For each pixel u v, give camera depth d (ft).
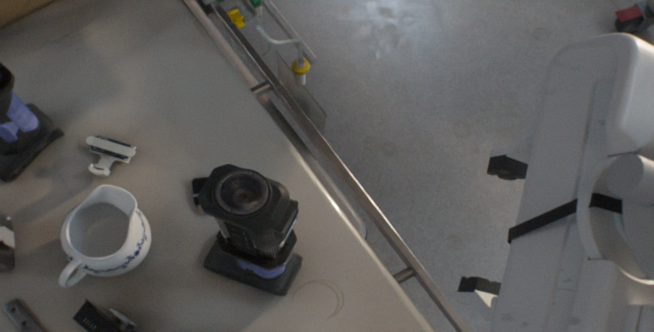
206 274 2.929
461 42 6.141
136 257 2.777
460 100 5.990
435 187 5.777
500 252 5.635
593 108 1.276
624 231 1.149
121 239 2.942
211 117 3.119
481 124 5.933
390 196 5.751
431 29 6.171
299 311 2.893
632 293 1.117
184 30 3.235
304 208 3.013
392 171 5.809
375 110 5.953
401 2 6.241
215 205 1.856
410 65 6.072
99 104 3.129
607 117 1.175
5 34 3.223
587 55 1.306
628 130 1.152
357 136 5.887
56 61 3.186
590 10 6.262
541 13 6.240
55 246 2.949
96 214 2.943
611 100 1.182
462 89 6.018
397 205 5.731
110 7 3.266
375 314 2.894
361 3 6.231
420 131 5.908
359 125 5.914
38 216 2.984
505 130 5.922
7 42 3.211
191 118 3.117
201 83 3.163
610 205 1.136
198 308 2.889
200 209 2.981
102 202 2.783
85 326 2.567
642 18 5.902
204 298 2.901
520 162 1.485
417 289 5.546
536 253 1.259
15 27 3.233
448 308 2.969
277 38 6.123
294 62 3.345
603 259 1.129
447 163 5.835
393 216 5.706
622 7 6.281
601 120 1.250
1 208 2.990
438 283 5.561
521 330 1.221
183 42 3.218
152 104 3.132
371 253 2.973
